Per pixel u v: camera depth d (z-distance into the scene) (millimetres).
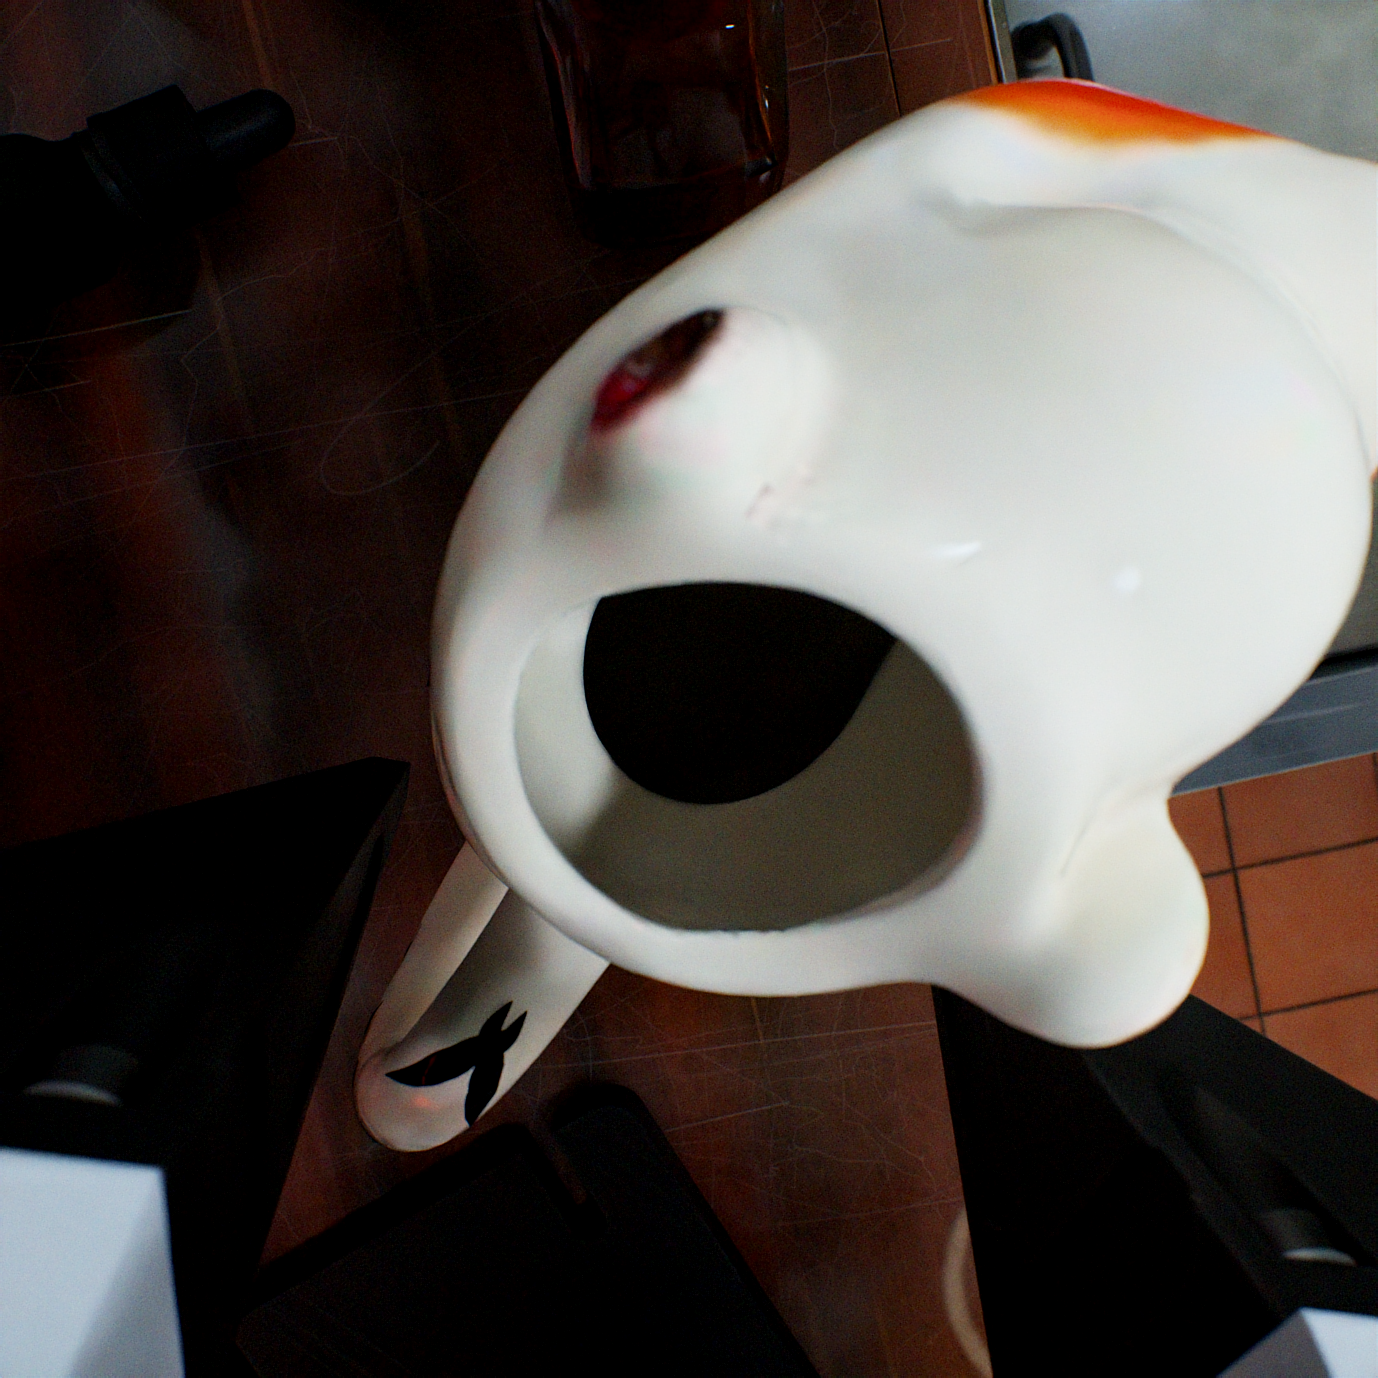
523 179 212
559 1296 224
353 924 99
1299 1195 71
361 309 214
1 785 223
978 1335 237
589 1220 230
